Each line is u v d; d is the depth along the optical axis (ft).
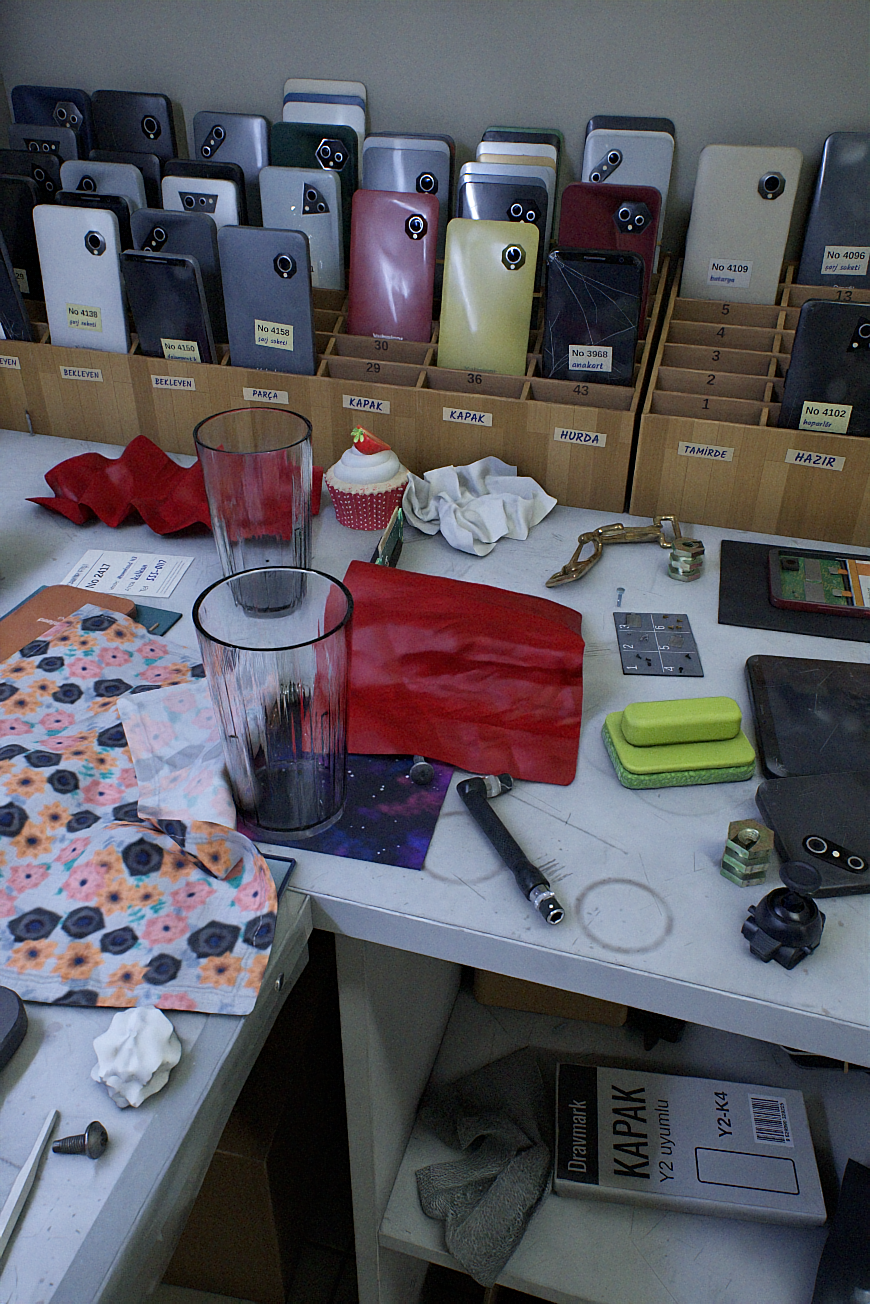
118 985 1.586
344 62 3.003
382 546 2.506
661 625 2.427
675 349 2.832
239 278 2.877
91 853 1.766
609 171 2.911
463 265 2.848
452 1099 2.692
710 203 2.779
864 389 2.587
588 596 2.544
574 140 2.938
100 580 2.589
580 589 2.571
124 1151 1.397
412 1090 2.572
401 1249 2.455
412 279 2.957
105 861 1.752
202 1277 3.532
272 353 2.971
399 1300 2.896
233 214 3.039
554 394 2.846
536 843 1.859
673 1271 2.381
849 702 2.148
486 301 2.862
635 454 2.977
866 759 2.002
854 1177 2.468
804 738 2.051
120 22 3.125
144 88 3.207
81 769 1.952
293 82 3.064
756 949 1.636
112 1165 1.381
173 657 2.318
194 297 2.904
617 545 2.754
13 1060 1.506
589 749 2.072
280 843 1.848
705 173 2.745
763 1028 1.617
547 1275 2.371
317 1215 3.786
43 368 3.184
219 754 1.916
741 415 2.730
